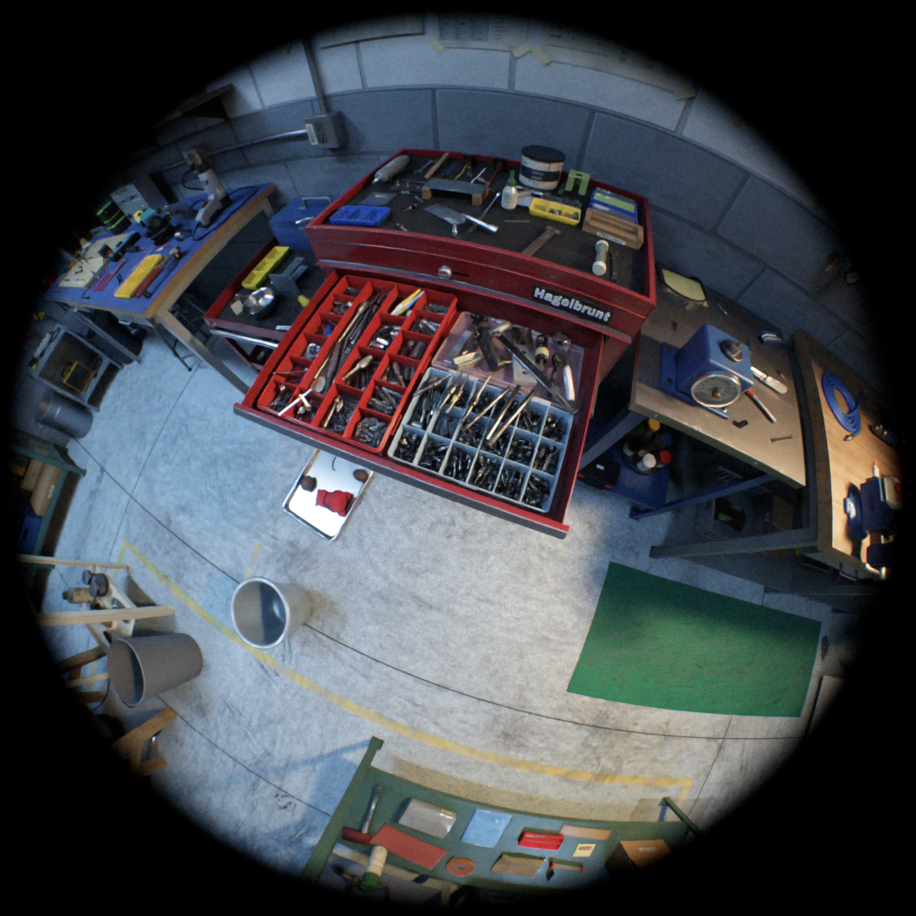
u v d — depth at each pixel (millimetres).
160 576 1236
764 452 517
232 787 882
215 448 1463
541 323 548
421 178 570
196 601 1205
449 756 1002
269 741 997
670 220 578
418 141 613
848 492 423
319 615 1206
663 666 1082
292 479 1401
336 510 1270
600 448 847
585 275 421
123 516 1339
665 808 817
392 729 1045
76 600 833
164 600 1196
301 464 1424
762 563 1038
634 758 945
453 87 449
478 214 507
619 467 1118
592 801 883
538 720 1048
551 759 979
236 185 833
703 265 639
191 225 762
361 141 635
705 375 466
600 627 1163
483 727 1046
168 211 736
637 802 853
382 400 514
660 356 591
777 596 1130
